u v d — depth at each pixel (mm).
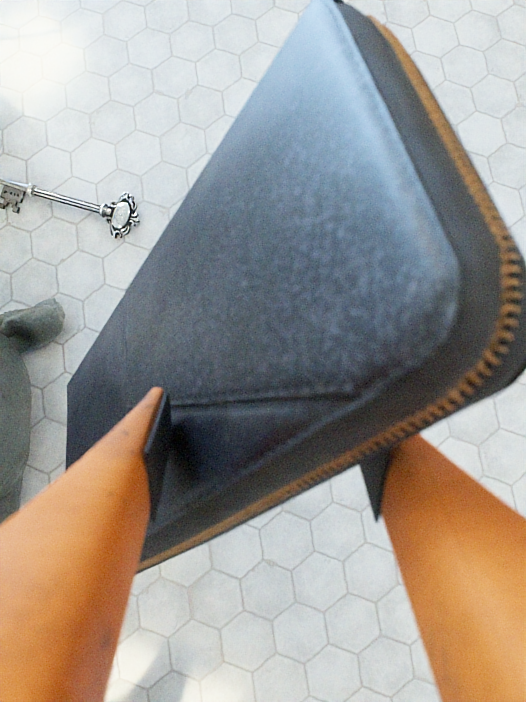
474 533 76
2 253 387
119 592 78
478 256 67
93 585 69
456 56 404
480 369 74
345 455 92
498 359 73
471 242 68
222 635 342
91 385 196
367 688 335
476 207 74
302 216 94
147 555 146
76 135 400
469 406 81
